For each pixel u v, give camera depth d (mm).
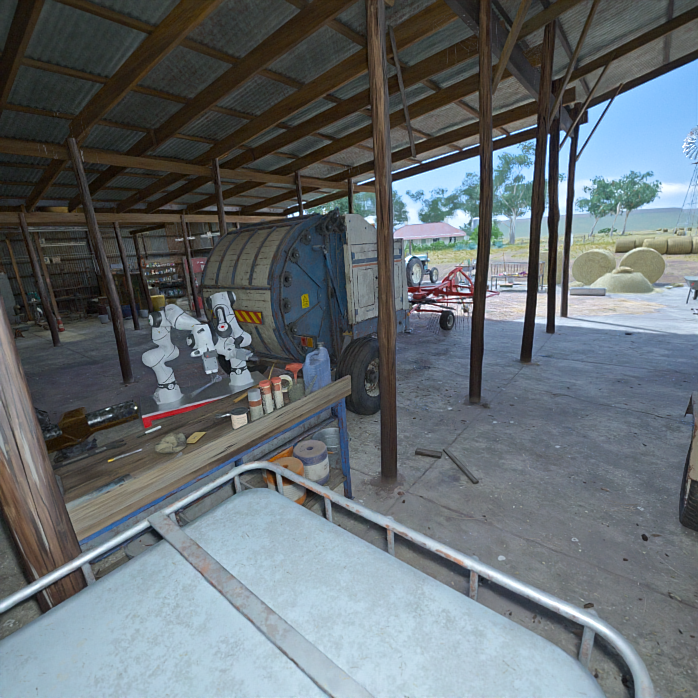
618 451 2965
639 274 10466
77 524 1266
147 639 647
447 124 6892
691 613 1660
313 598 699
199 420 2099
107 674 593
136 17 3153
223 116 5329
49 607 1047
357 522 2409
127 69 3628
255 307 3545
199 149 6443
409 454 3151
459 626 622
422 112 5524
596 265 12111
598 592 1806
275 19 3435
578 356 5327
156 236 16411
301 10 3261
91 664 603
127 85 3698
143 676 596
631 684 1414
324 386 2242
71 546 1058
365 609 667
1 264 12473
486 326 7538
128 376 5490
